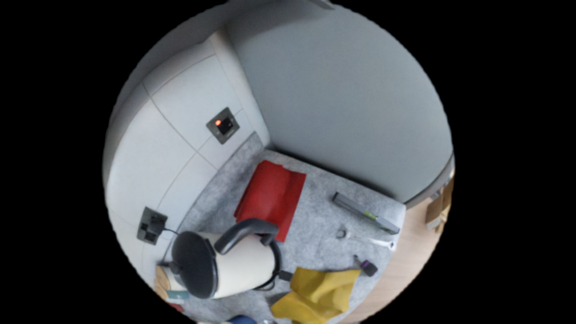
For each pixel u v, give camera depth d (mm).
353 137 247
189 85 185
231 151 378
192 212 303
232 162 384
